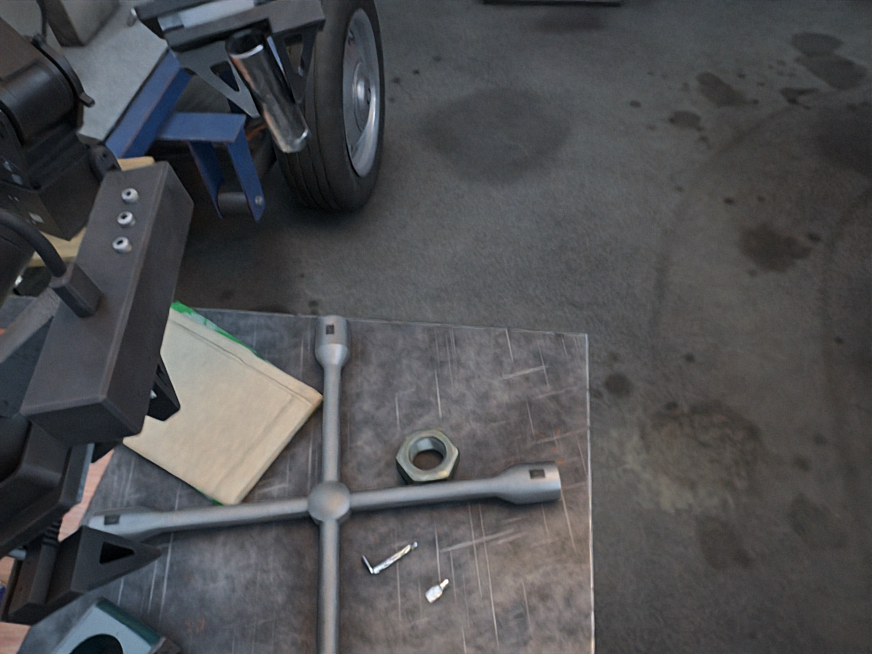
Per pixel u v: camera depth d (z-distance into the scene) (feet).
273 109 1.389
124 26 5.229
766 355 5.308
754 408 5.019
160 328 0.867
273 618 1.632
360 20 5.860
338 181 5.520
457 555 1.709
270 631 1.614
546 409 1.962
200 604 1.659
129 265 0.845
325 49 5.013
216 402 1.971
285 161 5.385
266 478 1.861
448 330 2.157
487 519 1.763
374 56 6.372
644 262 5.972
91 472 1.889
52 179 2.290
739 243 6.070
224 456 1.861
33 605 1.036
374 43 6.278
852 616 4.102
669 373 5.237
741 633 4.065
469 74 7.926
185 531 1.776
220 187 5.100
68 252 2.380
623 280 5.850
